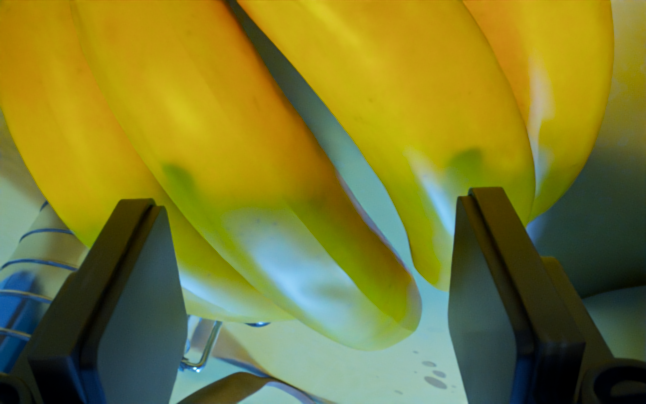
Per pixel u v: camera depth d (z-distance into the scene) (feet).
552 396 0.236
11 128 0.453
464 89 0.389
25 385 0.228
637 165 0.670
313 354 1.363
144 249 0.303
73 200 0.468
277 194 0.415
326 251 0.455
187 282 0.531
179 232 0.504
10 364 0.806
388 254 0.548
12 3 0.437
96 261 0.284
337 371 1.406
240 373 1.490
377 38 0.364
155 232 0.322
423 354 1.208
